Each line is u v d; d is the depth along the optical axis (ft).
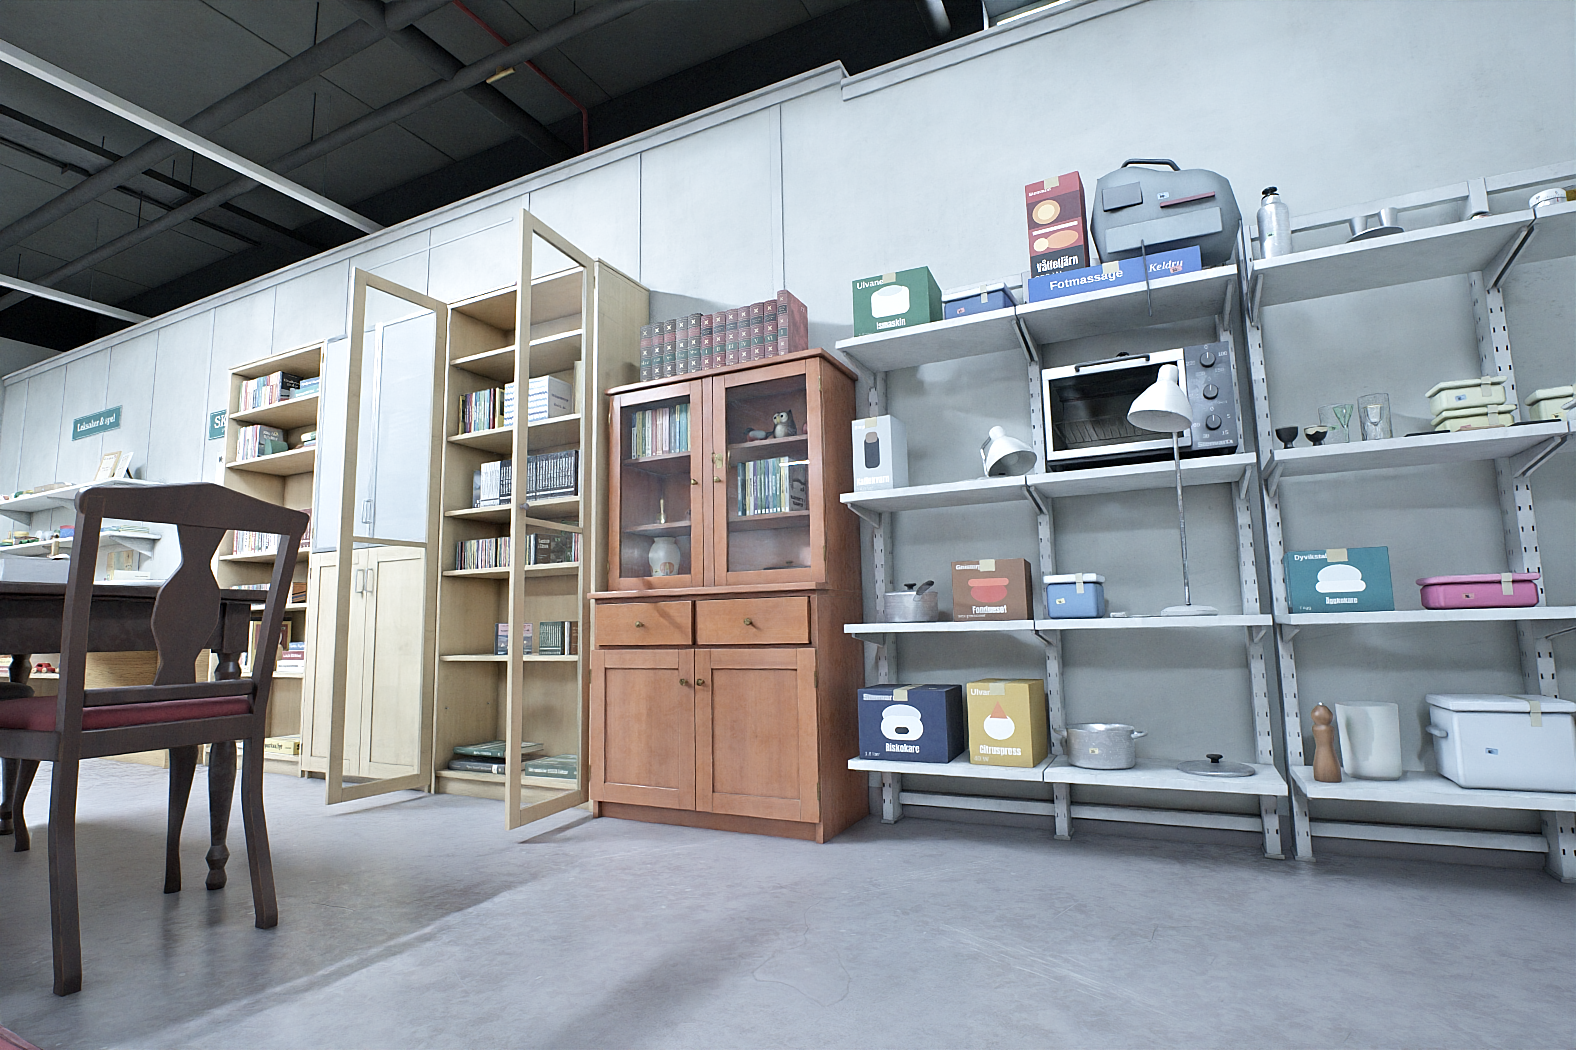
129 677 14.748
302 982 4.564
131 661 14.797
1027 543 8.028
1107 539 7.686
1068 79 8.326
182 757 6.328
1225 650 7.130
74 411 18.119
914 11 11.261
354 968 4.754
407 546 9.933
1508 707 5.362
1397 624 6.572
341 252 13.840
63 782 4.663
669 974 4.616
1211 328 7.457
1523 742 5.316
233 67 12.705
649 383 9.064
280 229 16.289
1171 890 5.837
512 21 11.941
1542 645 5.888
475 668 10.715
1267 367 7.210
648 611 8.437
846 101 9.535
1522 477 6.046
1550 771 5.235
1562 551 6.132
